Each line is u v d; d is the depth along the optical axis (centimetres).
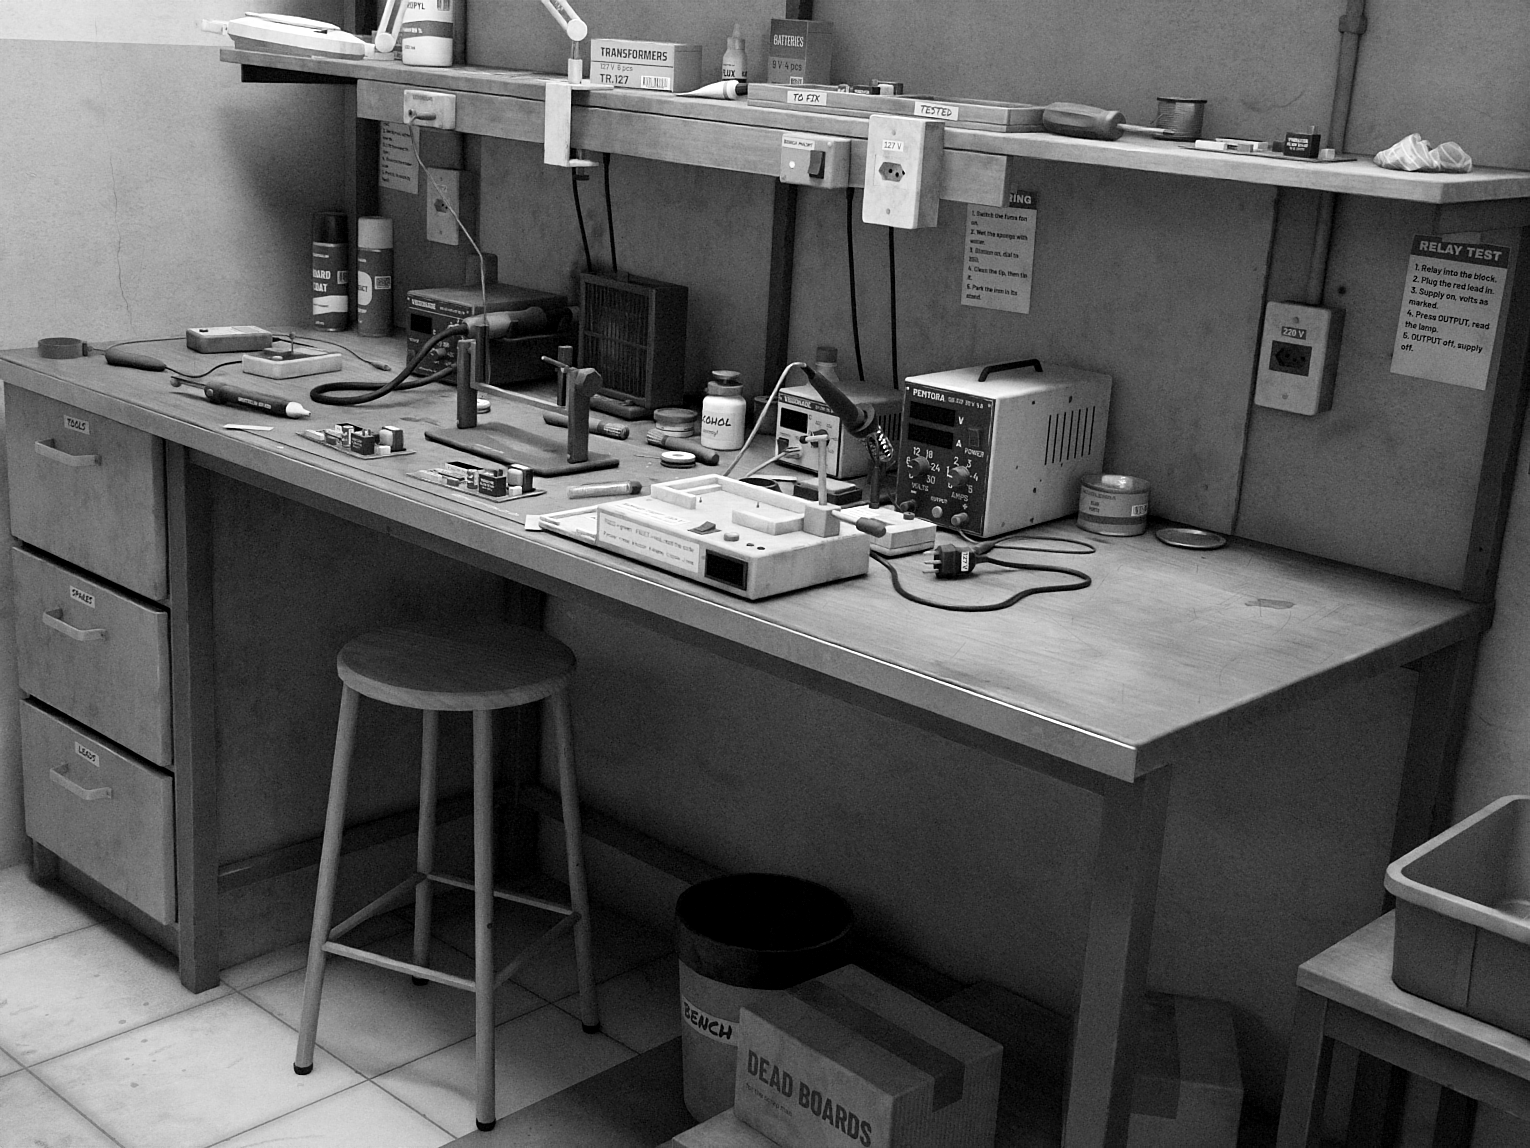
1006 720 169.3
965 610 193.2
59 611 291.0
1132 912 167.7
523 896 278.7
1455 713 208.9
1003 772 258.5
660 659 301.6
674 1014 287.4
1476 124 201.8
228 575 277.3
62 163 300.3
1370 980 181.9
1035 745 167.6
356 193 330.5
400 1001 286.7
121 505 274.0
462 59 308.9
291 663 288.7
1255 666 181.9
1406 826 213.4
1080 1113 175.1
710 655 293.7
